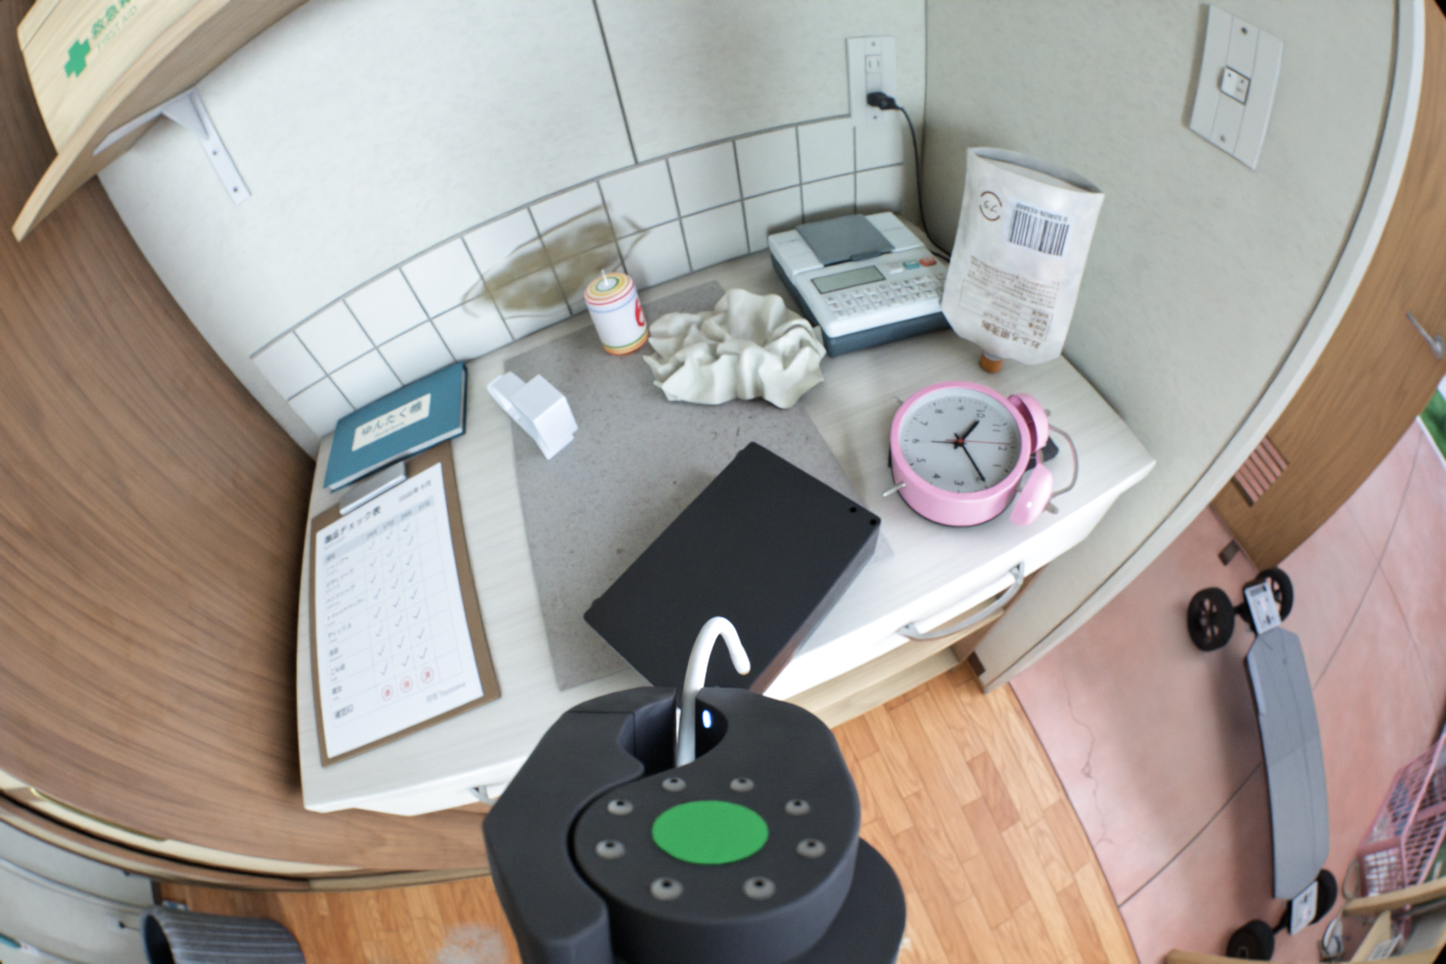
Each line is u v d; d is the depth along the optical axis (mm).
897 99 556
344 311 512
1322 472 725
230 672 357
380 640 428
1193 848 707
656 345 569
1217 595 909
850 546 363
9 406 130
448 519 497
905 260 548
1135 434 474
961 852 886
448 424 558
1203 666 953
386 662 414
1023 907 775
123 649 229
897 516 432
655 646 344
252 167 342
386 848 458
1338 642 803
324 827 383
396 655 417
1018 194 331
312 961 781
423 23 327
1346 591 868
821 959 54
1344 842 447
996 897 806
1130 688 989
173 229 327
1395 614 717
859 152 599
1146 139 302
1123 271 408
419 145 424
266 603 454
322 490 563
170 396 364
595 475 501
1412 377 376
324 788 351
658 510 468
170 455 352
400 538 492
